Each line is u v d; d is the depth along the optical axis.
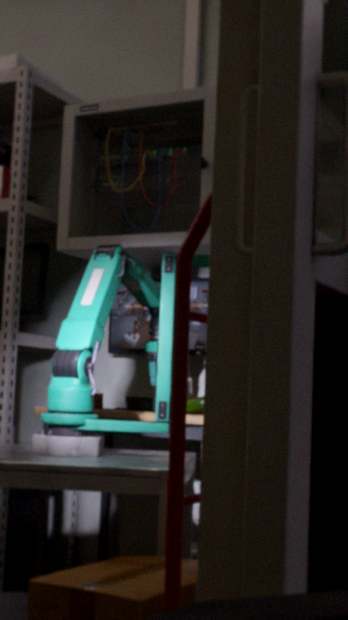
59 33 3.351
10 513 2.919
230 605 0.460
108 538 3.028
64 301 3.213
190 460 2.148
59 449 2.030
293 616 0.444
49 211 2.939
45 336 2.917
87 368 2.104
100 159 2.851
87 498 3.082
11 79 2.852
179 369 1.315
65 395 2.070
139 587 1.401
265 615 0.443
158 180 2.742
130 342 2.946
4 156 3.049
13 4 3.471
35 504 3.038
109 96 3.215
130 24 3.206
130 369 3.057
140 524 2.977
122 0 3.233
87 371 2.105
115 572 1.520
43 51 3.377
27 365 3.259
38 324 3.256
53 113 3.264
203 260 2.085
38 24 3.402
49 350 3.196
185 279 1.329
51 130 3.321
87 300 2.195
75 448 2.030
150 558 1.660
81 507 3.090
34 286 2.986
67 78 3.312
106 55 3.240
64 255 3.234
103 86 3.232
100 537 2.971
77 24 3.316
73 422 2.052
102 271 2.244
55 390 2.082
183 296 1.326
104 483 1.805
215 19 3.045
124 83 3.191
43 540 2.646
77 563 3.074
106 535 2.975
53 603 1.415
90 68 3.268
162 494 1.790
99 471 1.806
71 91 3.297
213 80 3.024
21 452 2.106
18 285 2.780
